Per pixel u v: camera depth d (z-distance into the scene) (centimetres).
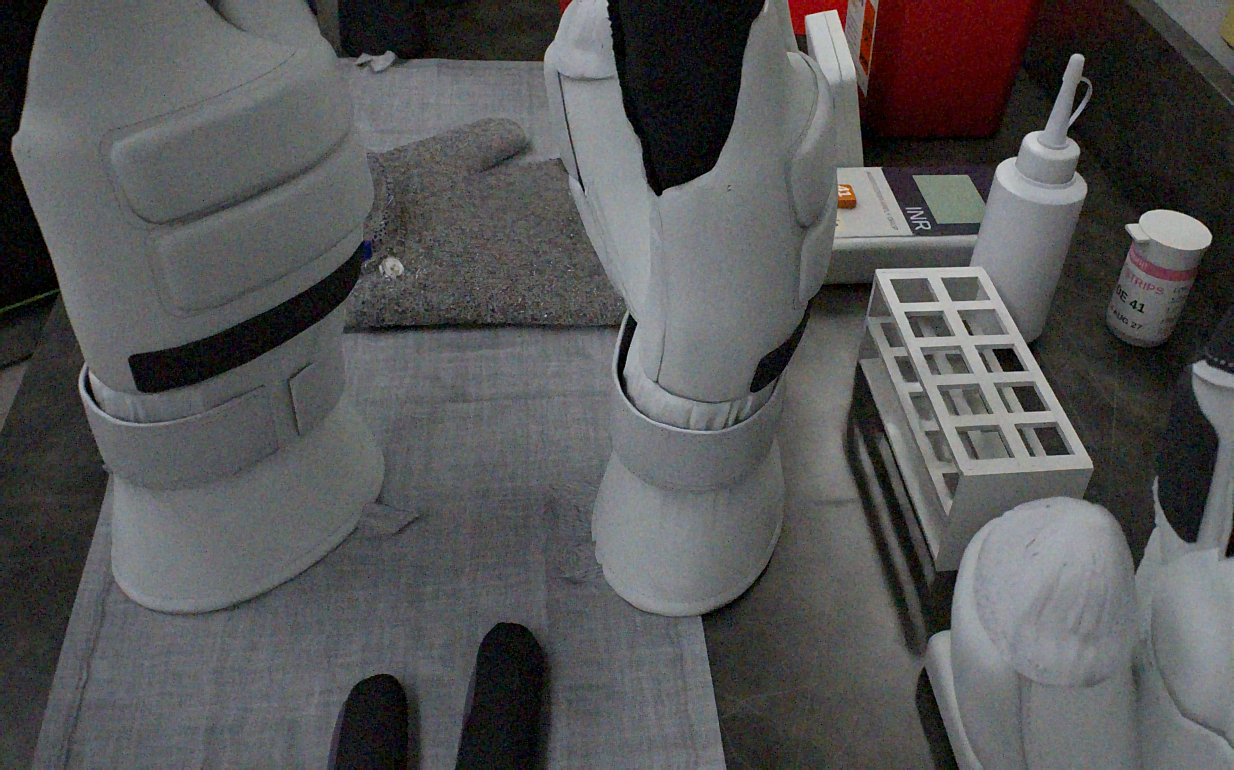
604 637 41.6
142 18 30.6
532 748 37.1
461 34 78.9
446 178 61.2
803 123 34.5
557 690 39.7
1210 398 20.7
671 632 42.1
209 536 39.4
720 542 41.8
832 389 53.8
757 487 42.6
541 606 42.4
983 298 56.2
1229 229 60.6
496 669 38.9
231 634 40.0
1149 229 56.2
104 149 30.4
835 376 54.6
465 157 63.8
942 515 47.8
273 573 41.4
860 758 39.1
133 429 35.9
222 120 32.1
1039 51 81.9
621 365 43.0
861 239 59.0
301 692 38.6
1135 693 24.6
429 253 55.5
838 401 53.2
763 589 44.2
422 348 52.8
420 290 53.6
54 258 32.5
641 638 41.7
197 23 32.2
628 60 31.3
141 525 38.9
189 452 37.0
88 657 38.4
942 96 72.0
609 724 38.9
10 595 40.0
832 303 59.2
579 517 45.5
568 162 40.4
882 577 45.3
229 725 37.3
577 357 53.5
